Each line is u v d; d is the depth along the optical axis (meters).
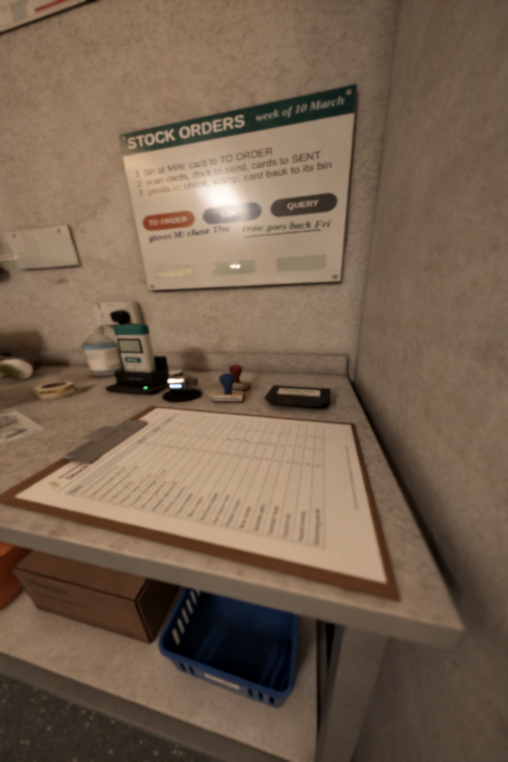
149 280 0.616
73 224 0.619
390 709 0.279
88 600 0.503
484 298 0.157
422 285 0.248
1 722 0.543
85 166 0.561
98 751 0.504
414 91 0.295
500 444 0.139
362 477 0.237
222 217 0.527
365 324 0.506
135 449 0.295
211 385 0.540
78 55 0.487
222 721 0.420
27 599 0.607
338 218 0.483
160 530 0.186
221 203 0.518
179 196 0.530
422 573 0.154
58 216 0.619
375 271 0.443
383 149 0.428
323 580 0.149
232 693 0.450
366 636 0.180
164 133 0.493
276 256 0.533
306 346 0.607
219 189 0.509
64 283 0.688
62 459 0.280
